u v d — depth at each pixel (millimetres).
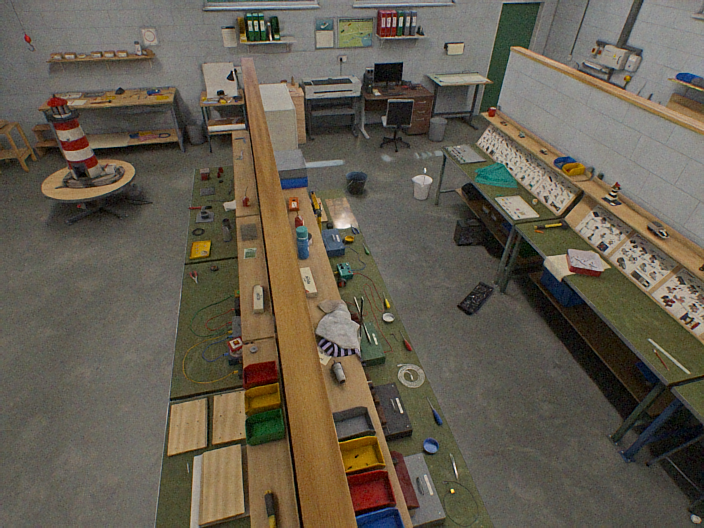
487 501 2807
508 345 3859
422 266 4737
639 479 2935
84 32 6155
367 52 7279
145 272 4582
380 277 3229
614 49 6376
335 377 1787
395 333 2787
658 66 5863
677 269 3058
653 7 5816
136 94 6603
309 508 951
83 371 3565
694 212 2948
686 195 2987
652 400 2764
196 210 4011
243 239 2989
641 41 6059
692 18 5340
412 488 1826
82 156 5013
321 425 1109
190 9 6283
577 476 2944
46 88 6489
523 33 7828
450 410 3331
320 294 2186
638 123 3278
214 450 2140
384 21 6770
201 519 1906
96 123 6975
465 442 3126
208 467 2073
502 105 4998
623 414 3327
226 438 2226
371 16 6931
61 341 3815
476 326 4037
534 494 2846
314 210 3288
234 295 3042
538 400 3414
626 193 3475
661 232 3054
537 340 3911
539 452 3075
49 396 3374
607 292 3193
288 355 1288
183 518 1939
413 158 6937
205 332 2820
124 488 2836
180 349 2705
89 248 4902
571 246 3649
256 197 3449
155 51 6520
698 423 3136
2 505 2742
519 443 3126
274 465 1746
